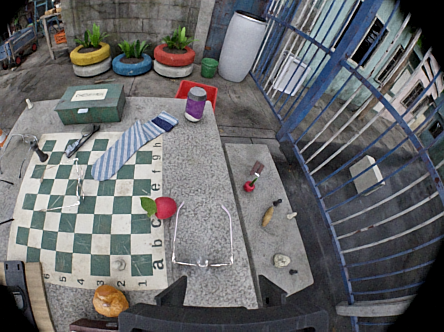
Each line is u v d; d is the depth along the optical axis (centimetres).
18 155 33.3
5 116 105.2
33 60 174.0
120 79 178.3
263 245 66.4
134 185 40.1
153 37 194.7
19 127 38.2
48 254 24.2
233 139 160.7
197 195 42.9
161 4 159.0
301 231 119.6
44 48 202.9
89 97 44.2
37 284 18.8
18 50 142.7
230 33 180.1
